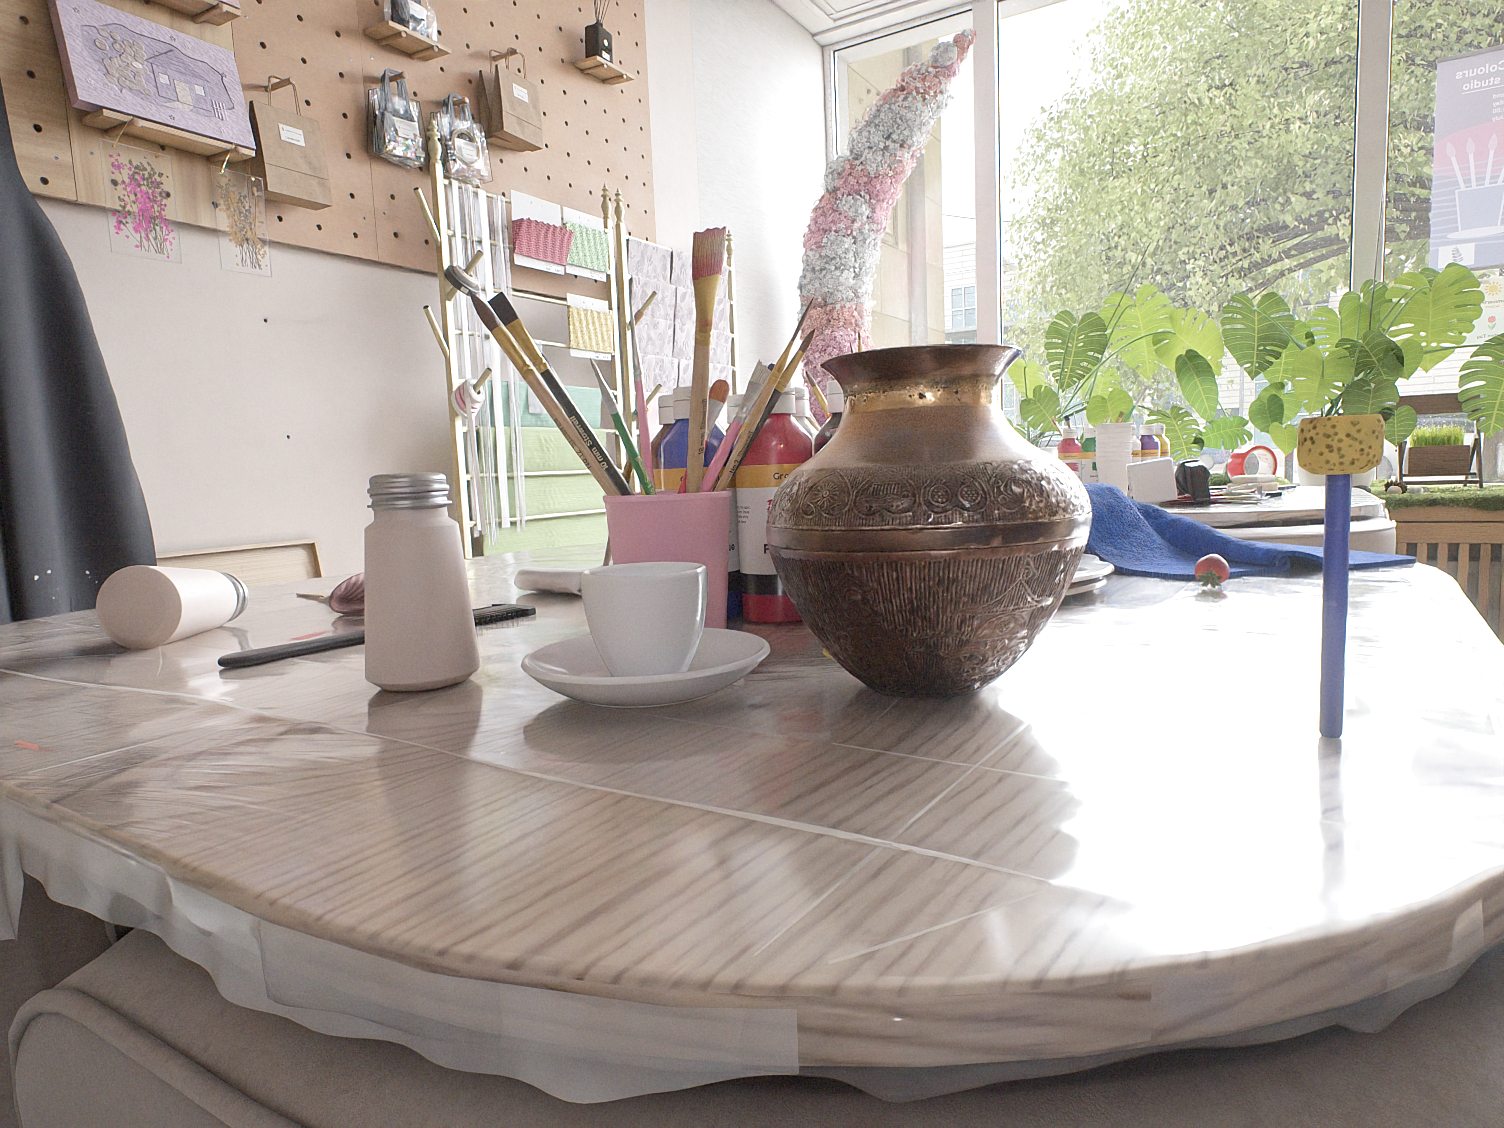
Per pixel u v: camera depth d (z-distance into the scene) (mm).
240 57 2149
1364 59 3596
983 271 4468
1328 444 307
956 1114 185
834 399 613
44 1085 279
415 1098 203
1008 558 348
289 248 2302
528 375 531
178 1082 223
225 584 669
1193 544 834
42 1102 283
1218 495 1692
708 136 3890
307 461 2356
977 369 375
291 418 2316
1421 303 3305
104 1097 251
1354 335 3436
